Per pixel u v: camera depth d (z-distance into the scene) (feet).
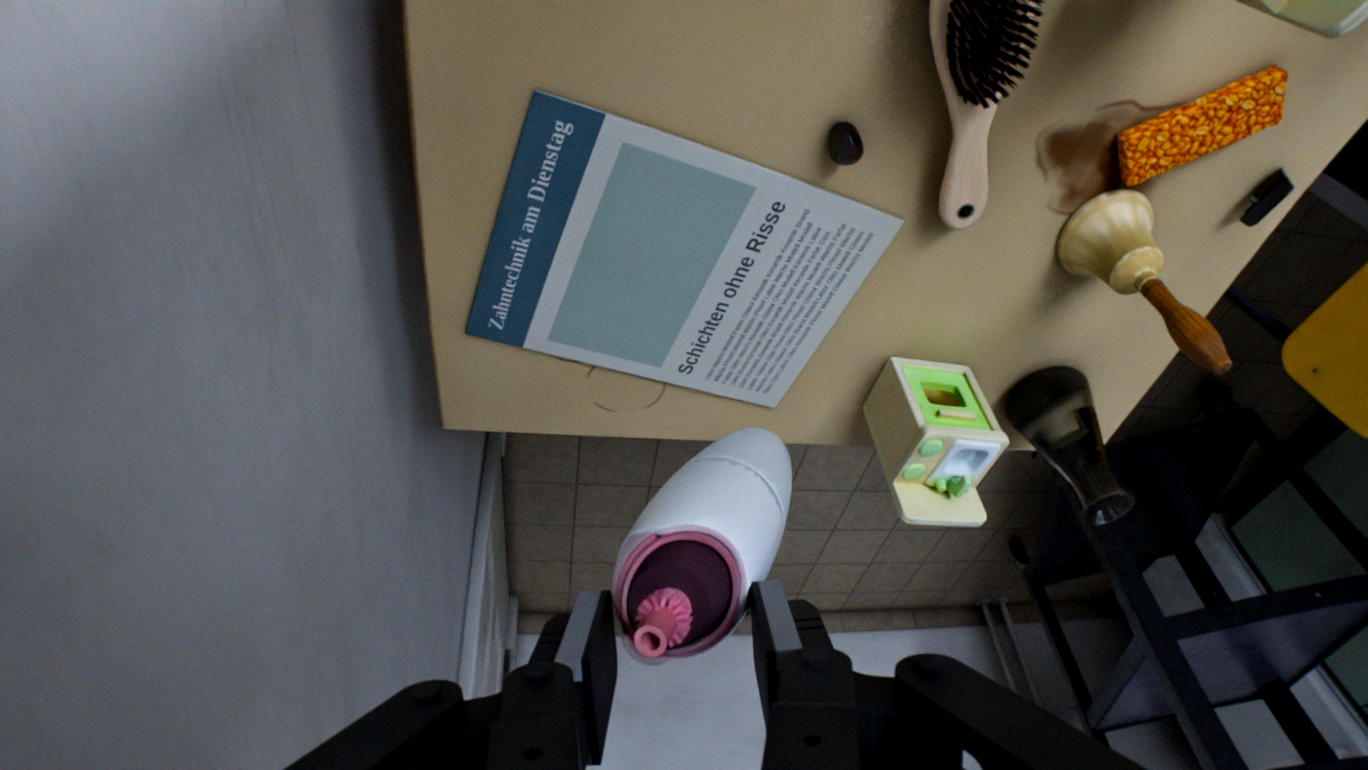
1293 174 1.666
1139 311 1.975
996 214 1.708
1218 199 1.709
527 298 1.772
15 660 0.561
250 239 1.001
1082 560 6.888
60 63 0.576
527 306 1.790
